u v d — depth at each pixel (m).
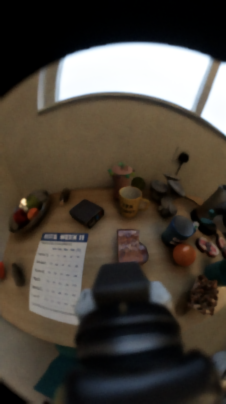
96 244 0.290
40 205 0.316
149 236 0.336
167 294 0.060
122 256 0.240
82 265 0.251
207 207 0.331
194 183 0.469
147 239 0.329
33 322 0.124
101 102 0.093
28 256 0.216
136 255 0.247
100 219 0.336
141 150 0.299
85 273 0.244
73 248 0.268
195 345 0.616
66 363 0.153
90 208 0.305
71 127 0.148
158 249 0.318
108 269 0.060
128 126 0.201
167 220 0.387
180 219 0.291
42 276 0.205
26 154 0.136
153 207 0.410
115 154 0.301
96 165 0.329
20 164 0.152
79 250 0.269
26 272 0.191
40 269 0.212
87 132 0.190
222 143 0.210
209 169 0.368
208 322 0.771
